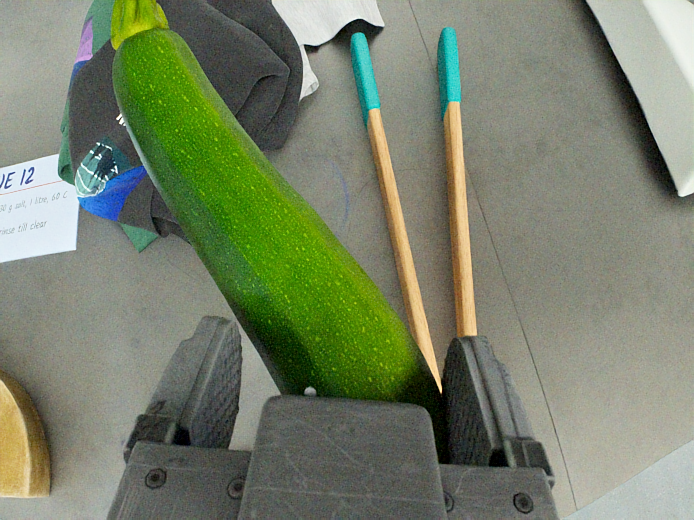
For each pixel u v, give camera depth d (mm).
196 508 86
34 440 268
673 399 307
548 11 405
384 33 390
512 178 353
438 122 366
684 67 301
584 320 323
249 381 304
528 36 395
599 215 347
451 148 333
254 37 338
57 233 328
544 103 374
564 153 361
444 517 65
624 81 387
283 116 353
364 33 389
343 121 364
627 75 366
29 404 282
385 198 325
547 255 336
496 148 361
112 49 329
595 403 306
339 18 371
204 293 320
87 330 310
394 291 325
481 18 398
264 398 301
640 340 319
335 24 375
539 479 96
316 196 344
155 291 320
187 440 112
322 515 63
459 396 142
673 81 313
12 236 326
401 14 396
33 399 294
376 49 384
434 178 351
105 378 302
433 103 371
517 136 364
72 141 316
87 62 323
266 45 342
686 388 309
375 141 332
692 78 298
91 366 303
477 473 97
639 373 312
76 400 296
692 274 336
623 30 354
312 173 350
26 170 342
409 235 337
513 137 364
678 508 1107
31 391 296
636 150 366
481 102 372
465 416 134
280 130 350
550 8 406
